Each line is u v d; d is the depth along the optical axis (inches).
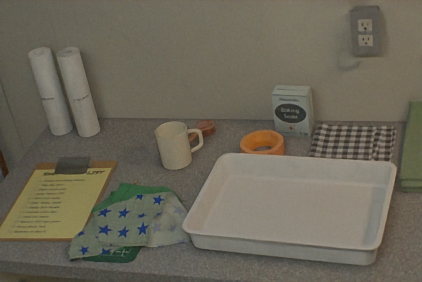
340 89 74.69
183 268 61.10
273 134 73.98
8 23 81.23
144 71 79.95
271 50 74.34
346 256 57.78
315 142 73.12
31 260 64.98
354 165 66.03
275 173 69.25
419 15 68.02
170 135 74.78
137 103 82.62
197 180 71.44
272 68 75.47
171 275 60.72
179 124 73.87
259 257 60.80
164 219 65.19
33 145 81.99
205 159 74.30
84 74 78.58
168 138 71.48
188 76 78.78
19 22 80.76
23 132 89.79
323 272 58.14
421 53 70.08
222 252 62.04
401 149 70.51
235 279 59.06
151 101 81.95
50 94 80.13
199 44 76.21
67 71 77.32
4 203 73.20
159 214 65.97
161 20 75.82
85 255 63.91
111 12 76.89
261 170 69.61
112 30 78.10
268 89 77.00
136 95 82.04
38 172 76.72
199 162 74.01
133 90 81.77
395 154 69.98
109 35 78.56
